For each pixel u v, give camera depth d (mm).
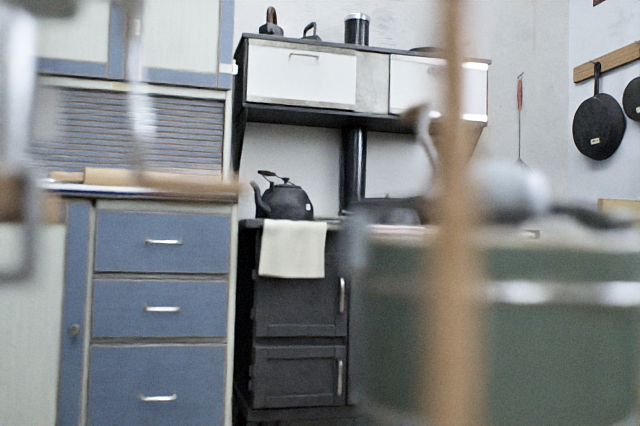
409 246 514
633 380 514
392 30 2701
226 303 1830
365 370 570
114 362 1746
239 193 505
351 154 2462
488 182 572
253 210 2453
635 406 521
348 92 2291
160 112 2135
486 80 2433
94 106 2083
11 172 451
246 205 2447
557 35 2903
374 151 2588
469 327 262
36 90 517
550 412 478
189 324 1801
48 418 1705
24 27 467
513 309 479
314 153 2525
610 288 490
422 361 506
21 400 1691
